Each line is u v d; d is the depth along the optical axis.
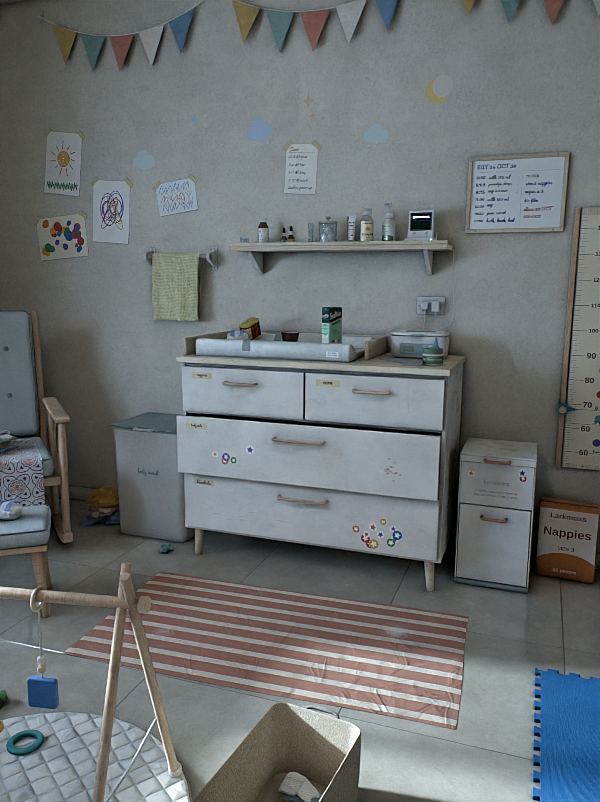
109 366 3.553
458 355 2.944
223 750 1.762
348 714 1.910
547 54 2.650
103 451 3.653
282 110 3.031
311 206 3.057
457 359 2.779
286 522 2.781
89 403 3.633
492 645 2.278
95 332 3.549
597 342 2.737
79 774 1.645
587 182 2.673
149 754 1.714
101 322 3.526
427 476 2.496
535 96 2.686
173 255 3.243
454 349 2.946
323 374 2.625
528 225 2.760
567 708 1.932
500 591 2.674
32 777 1.635
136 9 3.186
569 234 2.724
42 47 3.384
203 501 2.898
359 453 2.570
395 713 1.912
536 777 1.664
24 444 3.074
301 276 3.125
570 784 1.643
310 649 2.236
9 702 1.957
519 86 2.700
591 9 2.578
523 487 2.597
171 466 3.081
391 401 2.552
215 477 2.859
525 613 2.499
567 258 2.740
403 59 2.828
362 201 2.977
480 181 2.794
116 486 3.661
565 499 2.892
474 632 2.362
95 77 3.313
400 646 2.257
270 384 2.707
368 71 2.882
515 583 2.665
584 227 2.687
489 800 1.603
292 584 2.718
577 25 2.601
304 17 2.912
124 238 3.398
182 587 2.676
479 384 2.934
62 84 3.380
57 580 2.743
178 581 2.731
